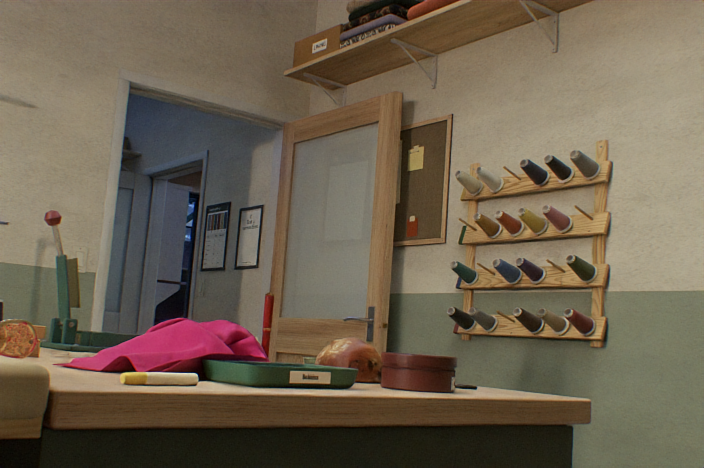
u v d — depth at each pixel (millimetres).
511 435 1042
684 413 2431
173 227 6185
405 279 3510
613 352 2651
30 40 3427
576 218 2811
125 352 1060
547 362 2854
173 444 754
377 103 3610
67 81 3514
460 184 3324
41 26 3460
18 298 3330
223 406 766
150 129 5979
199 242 5089
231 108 4007
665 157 2601
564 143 2931
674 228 2542
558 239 2892
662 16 2683
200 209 5121
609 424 2625
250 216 4628
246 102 4054
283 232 4052
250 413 784
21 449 720
